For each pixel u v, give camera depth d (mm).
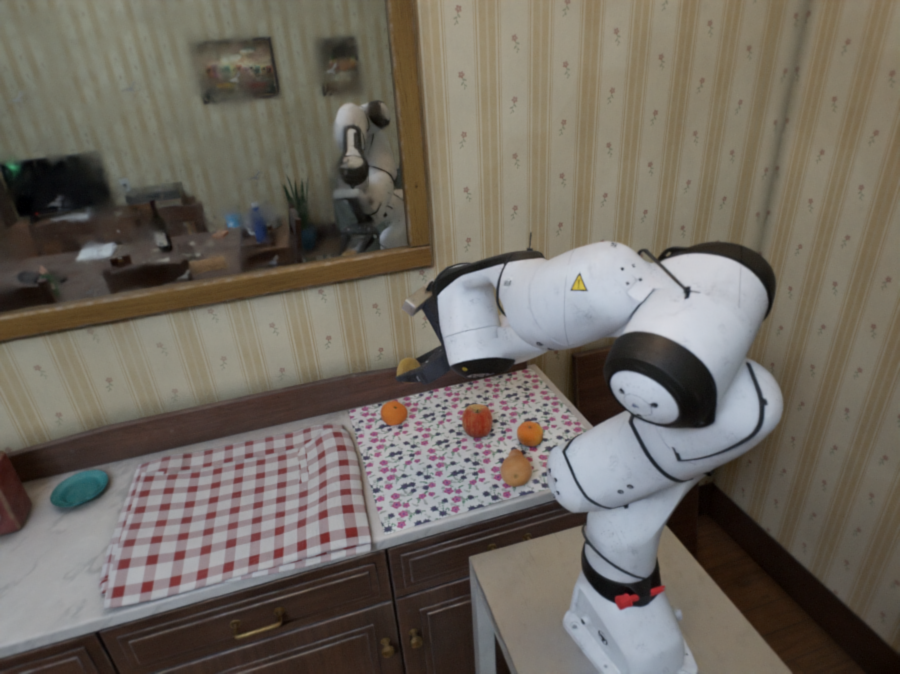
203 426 1460
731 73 1523
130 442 1421
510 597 1044
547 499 1246
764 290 575
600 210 1585
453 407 1537
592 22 1362
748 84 1552
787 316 1757
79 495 1326
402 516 1204
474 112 1371
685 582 1047
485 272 807
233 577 1088
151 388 1431
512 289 720
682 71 1481
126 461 1432
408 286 1515
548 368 1770
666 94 1495
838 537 1734
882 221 1427
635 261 605
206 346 1426
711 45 1473
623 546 862
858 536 1667
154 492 1282
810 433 1759
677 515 2030
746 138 1623
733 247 589
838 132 1491
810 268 1648
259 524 1196
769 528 2003
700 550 2161
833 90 1482
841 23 1430
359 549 1130
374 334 1546
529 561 1111
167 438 1445
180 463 1385
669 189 1621
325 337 1508
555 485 811
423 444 1408
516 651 954
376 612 1262
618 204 1594
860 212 1476
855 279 1524
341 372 1567
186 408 1443
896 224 1396
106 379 1388
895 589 1586
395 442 1423
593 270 595
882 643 1654
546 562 1106
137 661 1119
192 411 1434
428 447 1397
